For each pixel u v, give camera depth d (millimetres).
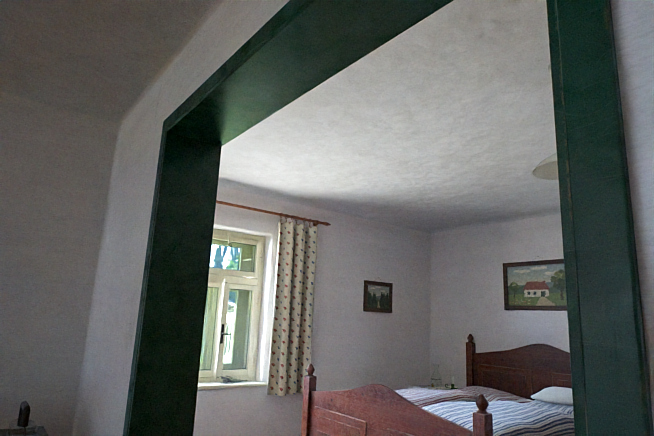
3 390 2061
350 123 2431
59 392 2190
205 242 1780
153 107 2042
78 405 2225
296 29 1095
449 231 4946
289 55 1205
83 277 2325
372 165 3067
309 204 4151
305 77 1311
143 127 2131
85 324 2300
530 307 4080
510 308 4231
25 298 2162
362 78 1975
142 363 1577
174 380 1634
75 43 1811
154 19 1640
